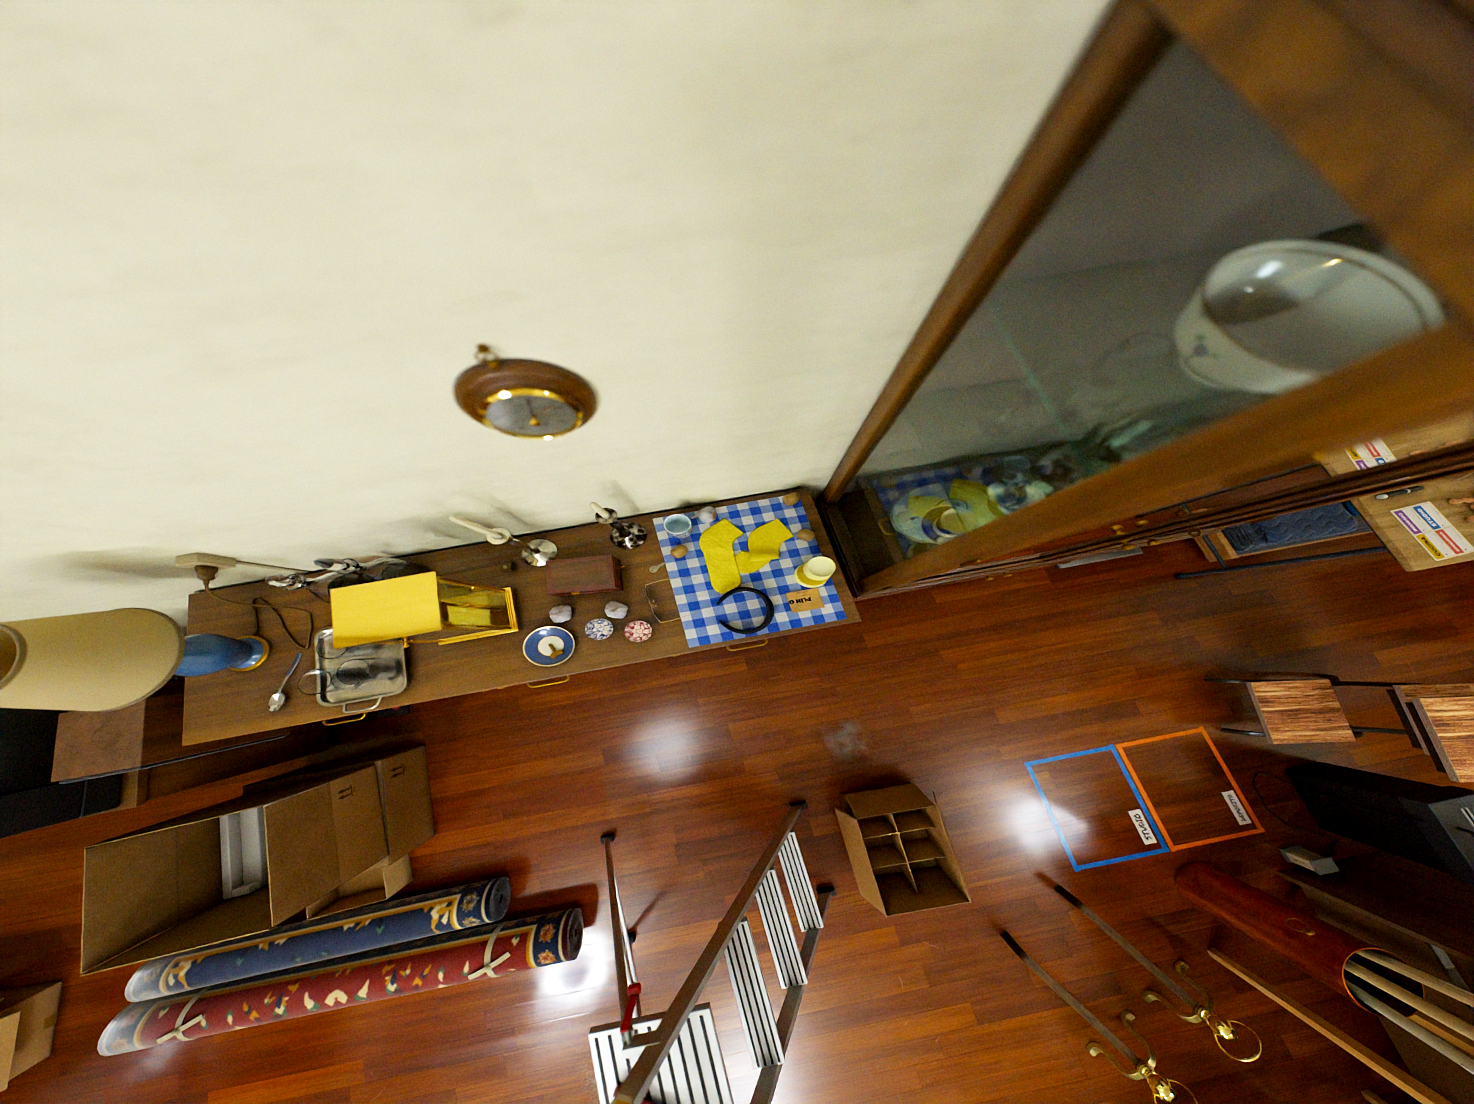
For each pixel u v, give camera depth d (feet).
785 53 0.961
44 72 0.797
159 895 4.354
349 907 5.285
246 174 0.999
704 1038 2.929
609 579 3.525
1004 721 6.098
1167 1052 5.060
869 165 1.236
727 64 0.961
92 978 5.454
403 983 4.921
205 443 1.905
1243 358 1.314
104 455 1.862
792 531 3.863
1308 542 6.564
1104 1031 4.794
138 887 4.243
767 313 1.743
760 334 1.859
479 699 6.312
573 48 0.892
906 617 6.531
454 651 3.626
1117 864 5.593
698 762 6.022
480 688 3.538
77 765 3.521
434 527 3.384
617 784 5.964
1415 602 6.453
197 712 3.526
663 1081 2.873
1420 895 4.816
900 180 1.296
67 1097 5.131
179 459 1.982
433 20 0.820
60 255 1.092
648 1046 2.653
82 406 1.579
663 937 5.463
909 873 5.236
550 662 3.543
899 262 1.607
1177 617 6.456
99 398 1.557
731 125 1.078
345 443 2.091
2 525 2.254
